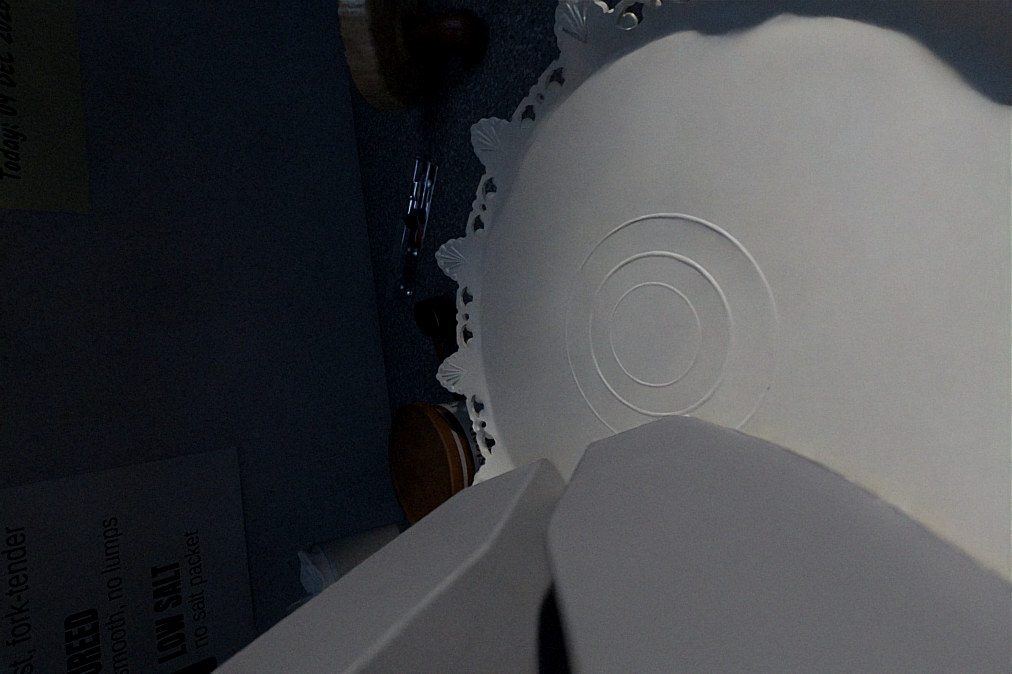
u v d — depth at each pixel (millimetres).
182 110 460
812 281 149
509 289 264
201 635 403
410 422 341
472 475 313
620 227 204
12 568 344
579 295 224
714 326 174
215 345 446
